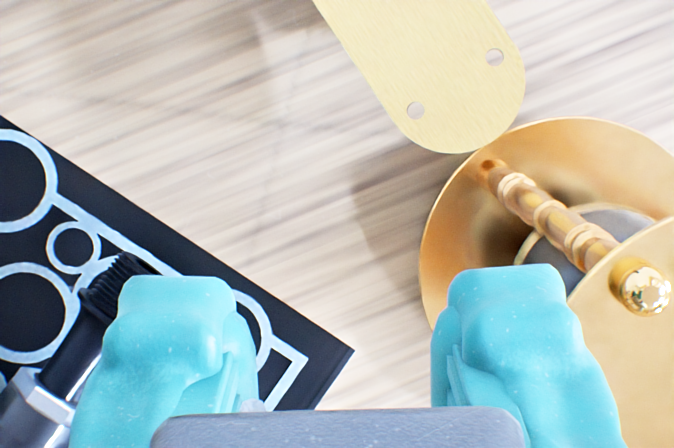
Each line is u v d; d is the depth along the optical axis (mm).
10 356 413
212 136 409
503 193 371
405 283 419
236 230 414
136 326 217
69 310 413
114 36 404
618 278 272
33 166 407
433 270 409
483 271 225
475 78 376
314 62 409
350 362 421
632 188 410
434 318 411
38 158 407
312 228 415
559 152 407
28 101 405
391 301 419
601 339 273
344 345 420
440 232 408
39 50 403
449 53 376
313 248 416
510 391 212
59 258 411
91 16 403
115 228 411
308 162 412
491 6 410
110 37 404
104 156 408
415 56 377
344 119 411
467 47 376
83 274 412
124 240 411
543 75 413
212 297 223
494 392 213
